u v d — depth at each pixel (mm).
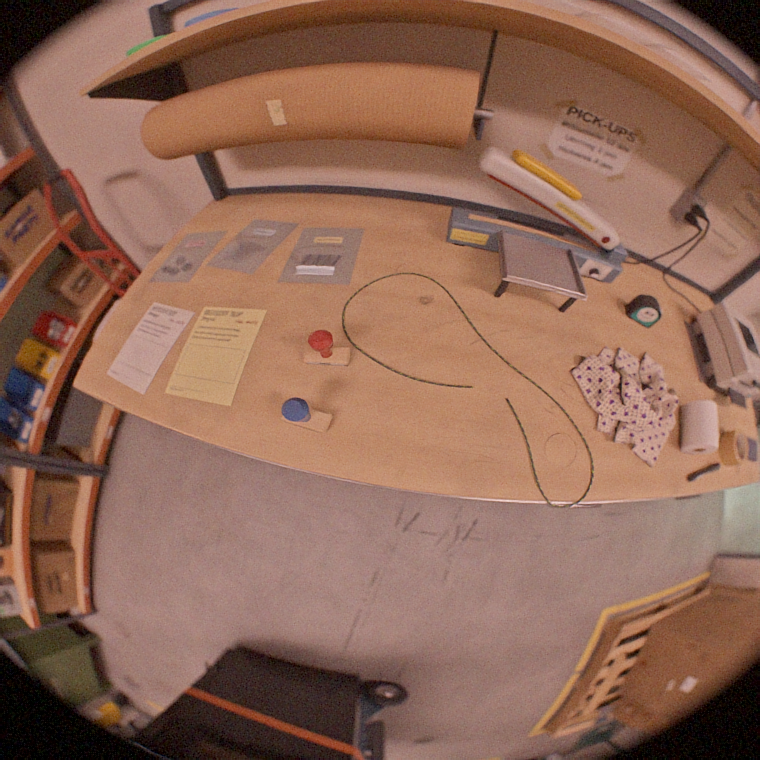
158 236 874
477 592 898
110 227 798
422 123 282
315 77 224
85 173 480
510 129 397
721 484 307
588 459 357
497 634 770
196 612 751
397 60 282
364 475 349
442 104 245
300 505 1081
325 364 410
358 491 1123
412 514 1081
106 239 507
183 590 805
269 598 854
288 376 409
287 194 655
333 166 575
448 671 661
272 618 799
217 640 680
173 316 455
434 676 646
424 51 254
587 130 331
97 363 405
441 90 227
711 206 326
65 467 749
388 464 356
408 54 265
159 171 558
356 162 558
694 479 310
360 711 398
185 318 453
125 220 766
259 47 232
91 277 857
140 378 394
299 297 478
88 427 989
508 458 361
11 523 353
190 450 1157
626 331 475
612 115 270
